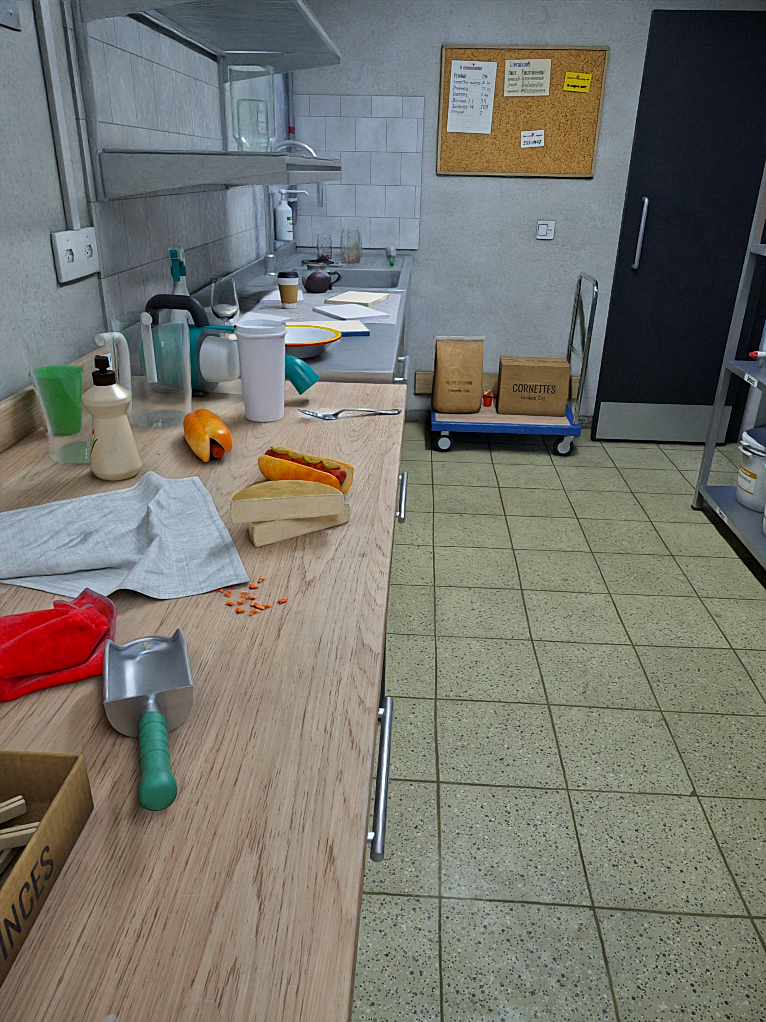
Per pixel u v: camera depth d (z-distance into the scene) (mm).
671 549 2819
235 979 420
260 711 627
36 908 449
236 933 445
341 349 1798
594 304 3402
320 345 1665
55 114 1333
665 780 1742
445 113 3528
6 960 416
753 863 1536
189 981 418
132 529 931
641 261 3547
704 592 2532
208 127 2275
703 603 2467
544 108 3497
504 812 1646
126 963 427
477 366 3684
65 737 594
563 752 1820
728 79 3216
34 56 1274
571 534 2920
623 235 3503
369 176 3665
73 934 442
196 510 986
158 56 1834
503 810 1651
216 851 498
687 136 3316
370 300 2396
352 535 931
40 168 1309
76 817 499
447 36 3407
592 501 3218
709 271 3549
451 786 1712
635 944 1369
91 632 666
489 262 3812
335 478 997
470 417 3727
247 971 424
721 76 3213
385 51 3445
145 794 490
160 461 1151
